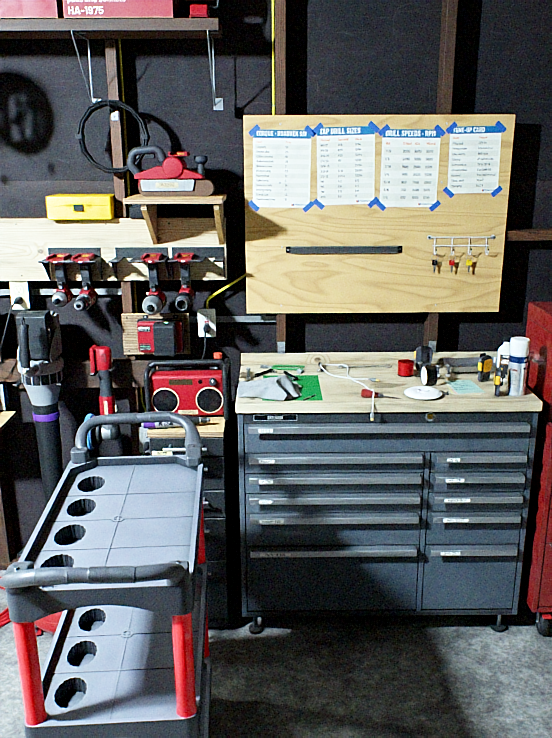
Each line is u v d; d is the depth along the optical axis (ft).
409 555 8.592
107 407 9.325
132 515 6.236
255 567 8.748
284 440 8.272
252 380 8.920
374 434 8.260
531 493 8.816
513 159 9.194
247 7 8.660
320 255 9.195
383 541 8.660
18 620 5.097
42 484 10.448
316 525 8.590
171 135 9.075
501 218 9.080
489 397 8.270
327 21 8.712
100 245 9.112
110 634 6.503
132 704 5.686
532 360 8.496
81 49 8.778
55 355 9.146
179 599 5.129
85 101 8.950
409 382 8.818
